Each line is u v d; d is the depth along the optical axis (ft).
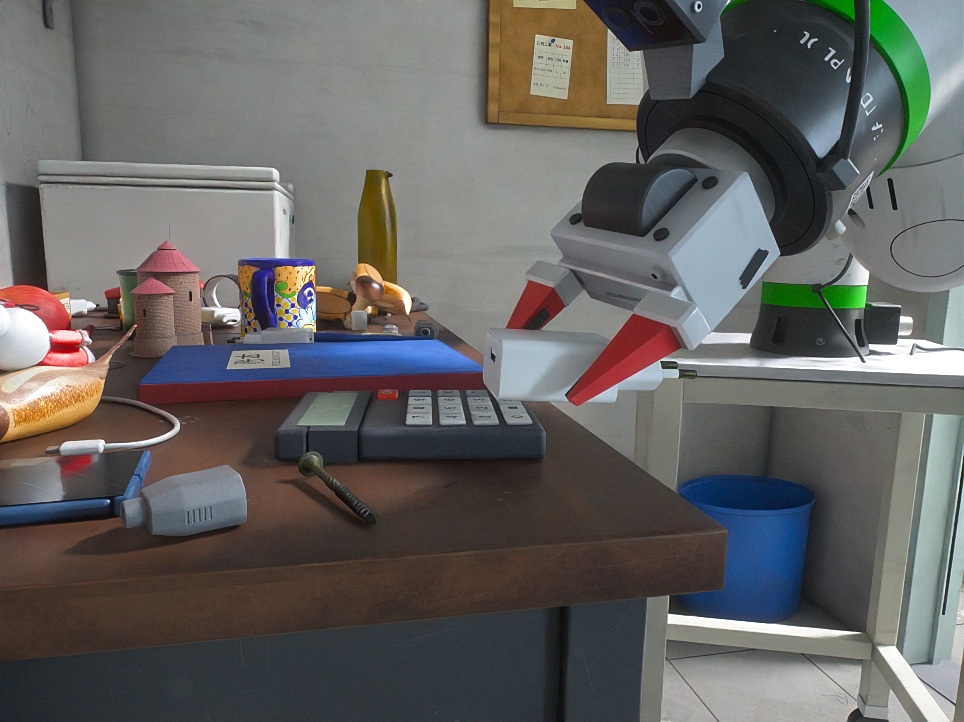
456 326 5.552
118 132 4.809
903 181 1.198
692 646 5.119
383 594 0.899
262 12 4.877
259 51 4.914
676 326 0.830
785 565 5.385
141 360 2.286
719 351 3.213
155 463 1.247
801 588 5.953
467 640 1.075
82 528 0.964
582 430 1.518
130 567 0.853
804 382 2.835
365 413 1.411
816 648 4.020
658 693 3.149
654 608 3.086
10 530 0.953
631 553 0.968
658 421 2.948
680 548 0.984
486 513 1.042
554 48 5.298
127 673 0.970
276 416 1.592
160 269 2.350
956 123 1.099
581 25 5.315
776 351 3.186
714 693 4.584
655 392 2.930
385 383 1.839
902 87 0.912
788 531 5.329
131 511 0.905
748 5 0.966
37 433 1.397
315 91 5.037
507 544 0.936
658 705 3.159
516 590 0.940
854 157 0.906
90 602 0.822
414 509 1.053
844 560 5.447
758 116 0.889
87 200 3.652
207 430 1.466
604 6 0.885
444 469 1.241
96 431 1.445
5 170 3.615
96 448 1.285
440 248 5.421
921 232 1.263
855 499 5.319
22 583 0.809
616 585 0.972
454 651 1.073
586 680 1.102
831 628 5.394
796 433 5.974
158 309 2.321
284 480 1.170
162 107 4.842
